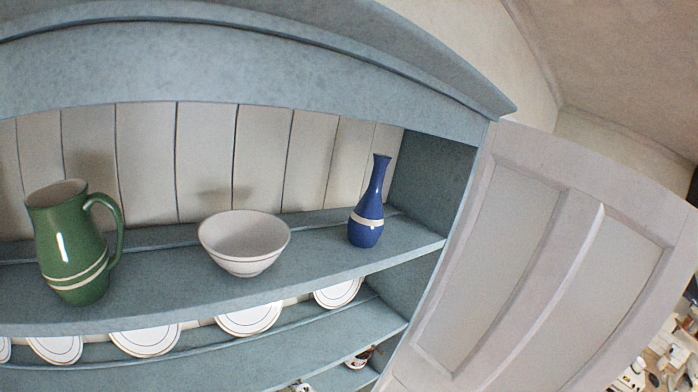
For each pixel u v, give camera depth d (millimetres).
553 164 541
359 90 228
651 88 505
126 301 182
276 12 139
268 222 332
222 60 146
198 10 109
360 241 396
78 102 88
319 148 454
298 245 374
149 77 118
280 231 320
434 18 489
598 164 434
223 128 334
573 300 510
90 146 210
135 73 110
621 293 386
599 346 416
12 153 108
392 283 641
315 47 183
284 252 349
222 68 149
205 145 327
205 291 240
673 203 254
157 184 300
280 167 422
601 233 449
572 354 485
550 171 550
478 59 660
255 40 153
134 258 242
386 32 180
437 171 510
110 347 290
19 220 138
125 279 206
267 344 456
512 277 675
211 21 122
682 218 229
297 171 447
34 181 152
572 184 502
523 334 618
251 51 155
